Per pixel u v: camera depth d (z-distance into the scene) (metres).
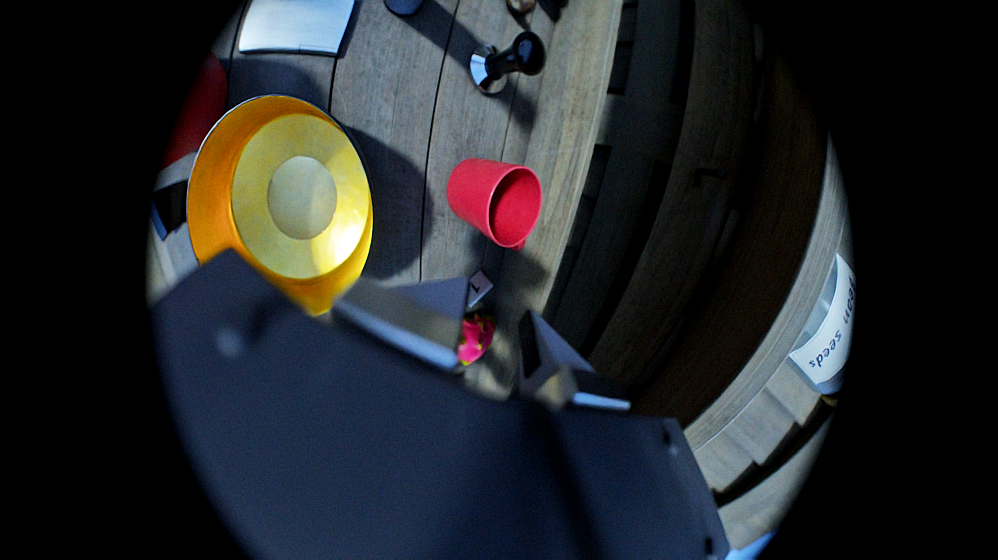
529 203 0.225
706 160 0.104
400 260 0.230
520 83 0.211
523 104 0.231
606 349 0.220
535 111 0.248
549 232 0.269
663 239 0.154
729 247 0.107
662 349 0.205
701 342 0.099
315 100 0.092
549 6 0.156
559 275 0.408
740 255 0.080
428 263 0.261
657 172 0.227
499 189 0.262
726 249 0.113
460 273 0.308
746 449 0.102
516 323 0.354
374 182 0.169
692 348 0.111
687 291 0.140
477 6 0.122
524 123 0.249
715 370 0.063
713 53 0.057
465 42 0.144
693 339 0.118
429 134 0.182
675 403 0.089
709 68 0.068
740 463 0.106
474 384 0.528
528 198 0.224
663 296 0.161
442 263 0.277
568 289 0.366
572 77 0.188
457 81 0.166
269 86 0.055
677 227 0.141
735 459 0.117
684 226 0.135
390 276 0.230
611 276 0.294
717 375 0.059
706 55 0.064
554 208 0.256
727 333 0.067
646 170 0.220
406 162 0.181
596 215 0.299
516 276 0.337
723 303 0.087
